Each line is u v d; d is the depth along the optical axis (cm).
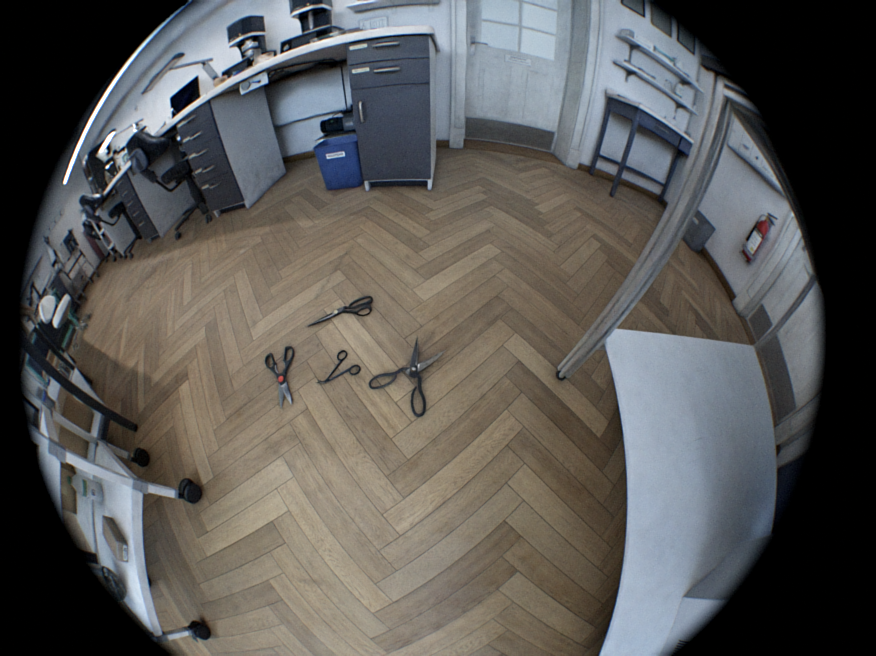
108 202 85.6
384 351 76.0
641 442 36.1
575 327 79.1
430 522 50.4
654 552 21.9
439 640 30.4
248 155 119.5
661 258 28.9
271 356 74.2
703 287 94.6
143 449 48.2
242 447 58.9
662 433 36.1
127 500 21.4
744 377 37.7
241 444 59.3
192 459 54.2
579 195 137.8
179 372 71.6
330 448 60.5
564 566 39.8
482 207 119.5
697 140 11.5
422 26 49.2
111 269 149.6
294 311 85.3
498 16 80.6
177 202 154.3
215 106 70.3
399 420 64.8
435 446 61.0
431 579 41.8
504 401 66.7
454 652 27.4
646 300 86.3
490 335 78.1
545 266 95.3
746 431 27.6
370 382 70.0
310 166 171.9
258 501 50.7
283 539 45.6
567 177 155.7
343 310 83.8
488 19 85.3
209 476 52.3
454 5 65.1
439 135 172.2
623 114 95.0
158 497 43.0
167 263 117.7
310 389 69.5
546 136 179.1
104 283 133.6
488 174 145.6
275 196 143.8
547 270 94.0
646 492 30.2
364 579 41.5
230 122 89.3
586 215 122.2
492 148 182.2
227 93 72.7
